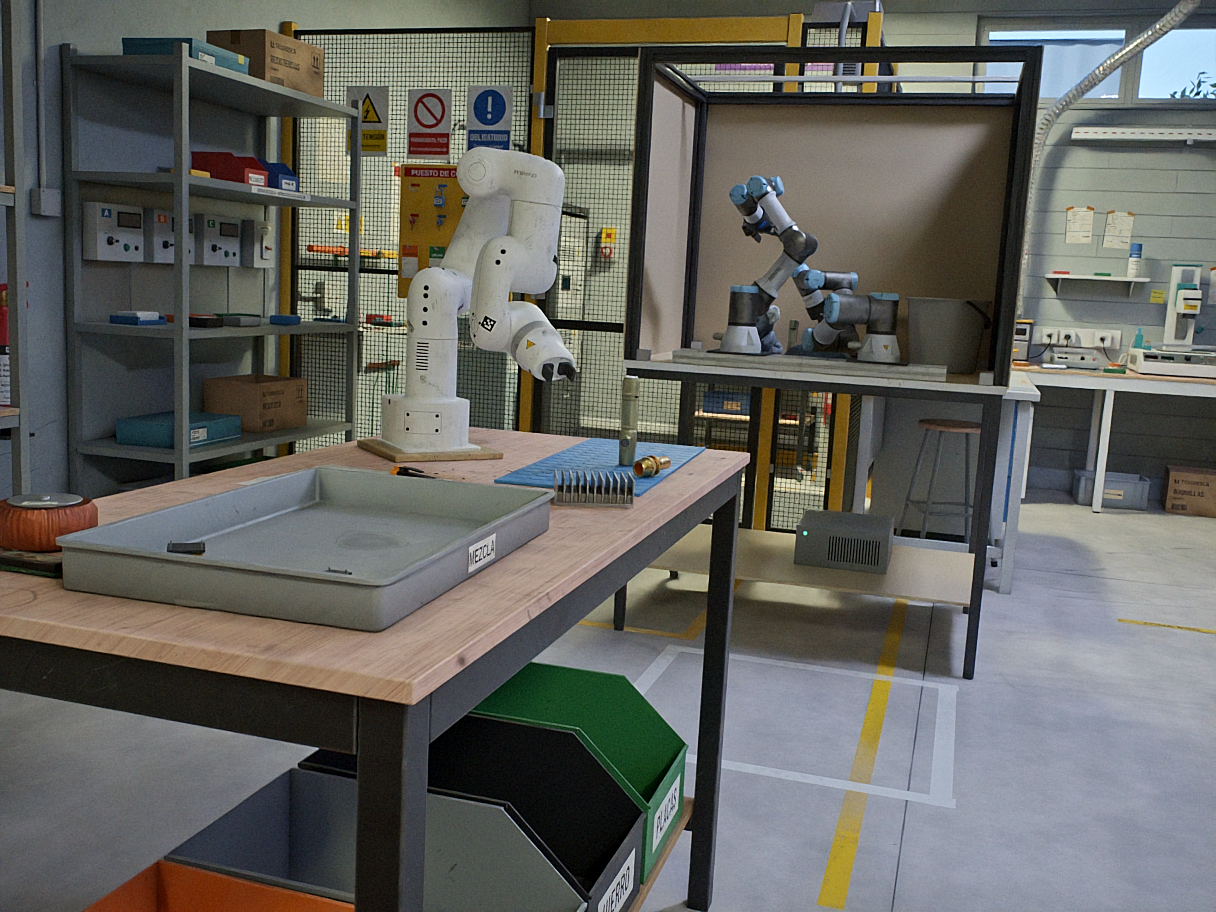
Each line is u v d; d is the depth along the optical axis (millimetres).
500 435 2130
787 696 3332
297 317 4779
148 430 4188
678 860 2347
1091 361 6747
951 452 5513
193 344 4817
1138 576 5061
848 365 3550
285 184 4658
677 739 2085
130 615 943
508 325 1773
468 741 1882
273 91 4353
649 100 3612
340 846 1632
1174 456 7089
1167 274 6973
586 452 1941
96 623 918
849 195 4276
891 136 4208
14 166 3209
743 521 4866
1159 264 6979
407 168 5105
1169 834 2578
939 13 7166
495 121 4982
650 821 1853
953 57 3343
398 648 896
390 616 943
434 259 5084
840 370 3559
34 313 3983
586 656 3594
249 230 4985
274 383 4734
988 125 4109
